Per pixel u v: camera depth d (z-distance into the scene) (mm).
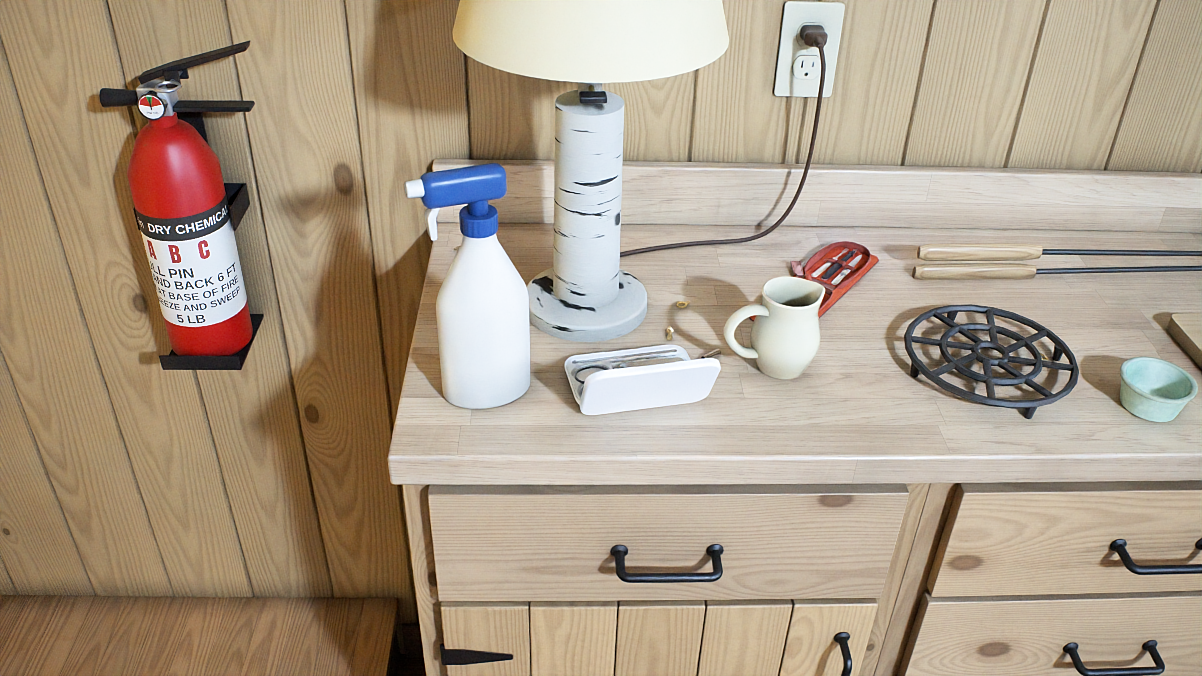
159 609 1684
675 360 1048
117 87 1194
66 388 1449
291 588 1704
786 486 1000
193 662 1601
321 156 1256
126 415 1480
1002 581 1077
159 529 1616
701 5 886
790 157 1279
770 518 1009
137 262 1333
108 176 1260
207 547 1642
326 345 1420
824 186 1280
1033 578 1076
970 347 1070
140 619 1666
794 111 1244
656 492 988
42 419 1480
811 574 1059
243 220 1303
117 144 1236
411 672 1781
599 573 1046
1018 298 1189
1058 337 1087
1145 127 1269
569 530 1009
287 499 1586
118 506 1585
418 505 1010
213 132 1232
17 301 1361
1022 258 1207
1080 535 1041
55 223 1299
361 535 1637
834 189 1283
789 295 1044
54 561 1652
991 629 1123
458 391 981
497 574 1042
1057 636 1136
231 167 1260
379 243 1330
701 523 1010
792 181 1275
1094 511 1021
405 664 1794
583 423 982
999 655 1151
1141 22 1189
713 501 993
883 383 1047
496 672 1135
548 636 1101
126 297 1363
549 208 1285
